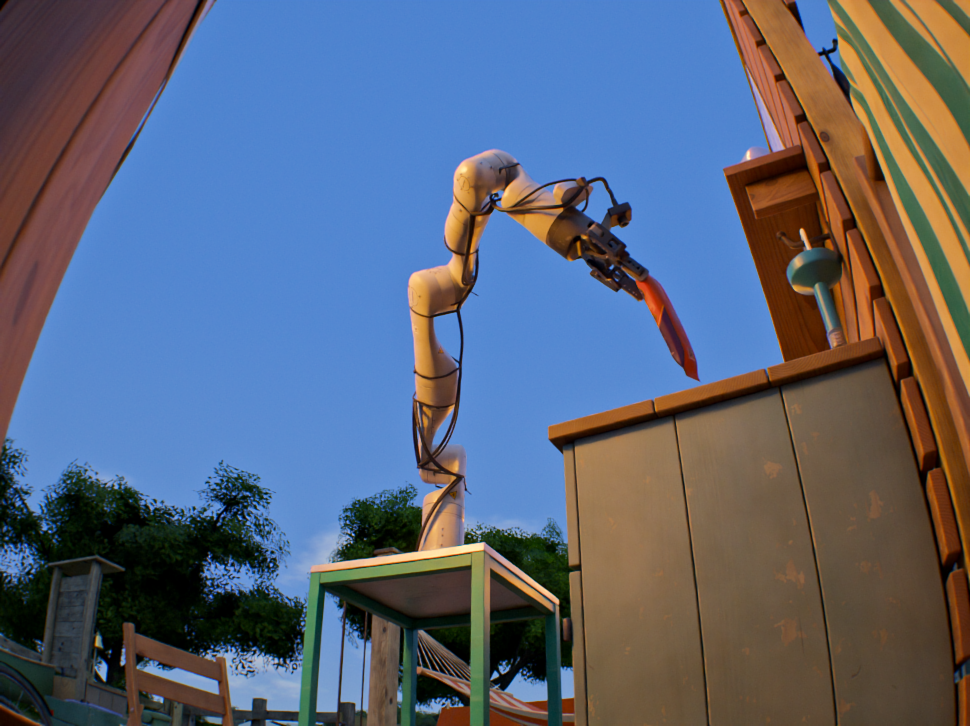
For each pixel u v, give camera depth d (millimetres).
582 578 809
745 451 788
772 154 1008
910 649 587
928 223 539
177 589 17471
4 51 104
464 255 1292
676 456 829
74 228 284
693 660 698
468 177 1125
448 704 5372
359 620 20829
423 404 1497
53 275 270
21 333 231
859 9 446
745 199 1070
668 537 783
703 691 676
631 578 780
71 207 251
